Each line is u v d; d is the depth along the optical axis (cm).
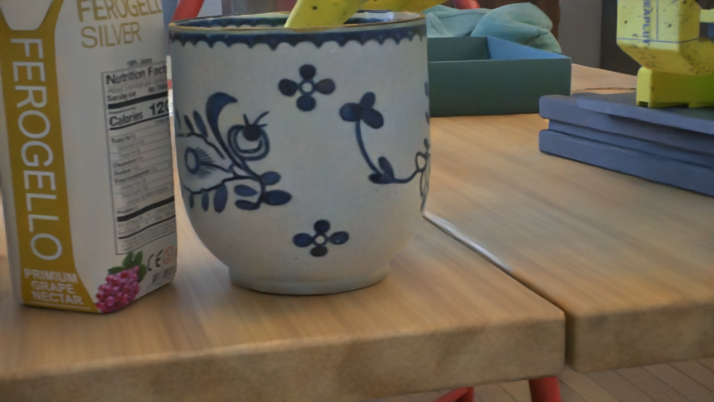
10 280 35.6
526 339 31.5
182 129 32.7
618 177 49.5
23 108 30.6
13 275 32.4
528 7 97.2
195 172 32.4
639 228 40.6
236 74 30.7
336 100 30.7
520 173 50.7
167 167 33.3
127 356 28.8
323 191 31.2
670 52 42.0
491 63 67.2
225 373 29.4
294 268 32.5
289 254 32.0
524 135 60.7
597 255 37.2
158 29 32.3
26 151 30.9
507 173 50.7
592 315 31.9
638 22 43.2
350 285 33.6
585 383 207.9
